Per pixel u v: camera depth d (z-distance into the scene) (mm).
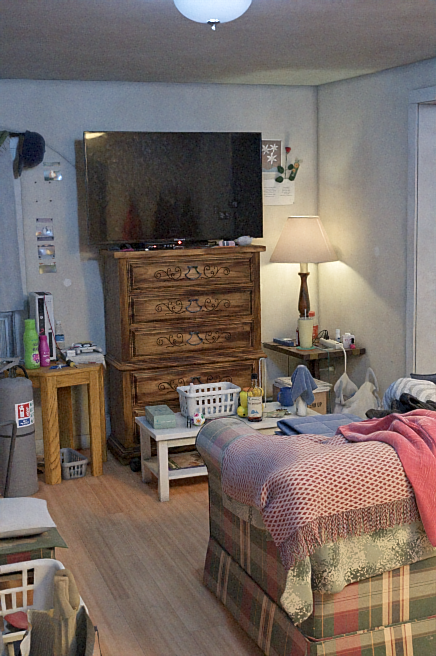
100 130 5322
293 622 2595
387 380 5298
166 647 3064
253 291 5306
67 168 5286
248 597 3117
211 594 3464
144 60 4497
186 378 5223
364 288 5443
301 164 5796
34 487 4707
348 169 5497
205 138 5284
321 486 2597
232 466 3060
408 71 4865
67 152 5273
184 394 4729
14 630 3060
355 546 2676
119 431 5296
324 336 5661
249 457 2949
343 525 2636
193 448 5289
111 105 5324
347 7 3365
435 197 4920
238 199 5416
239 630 3172
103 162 5068
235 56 4436
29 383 4643
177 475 4543
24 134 5098
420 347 5019
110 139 5066
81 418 5524
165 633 3163
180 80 5338
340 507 2623
